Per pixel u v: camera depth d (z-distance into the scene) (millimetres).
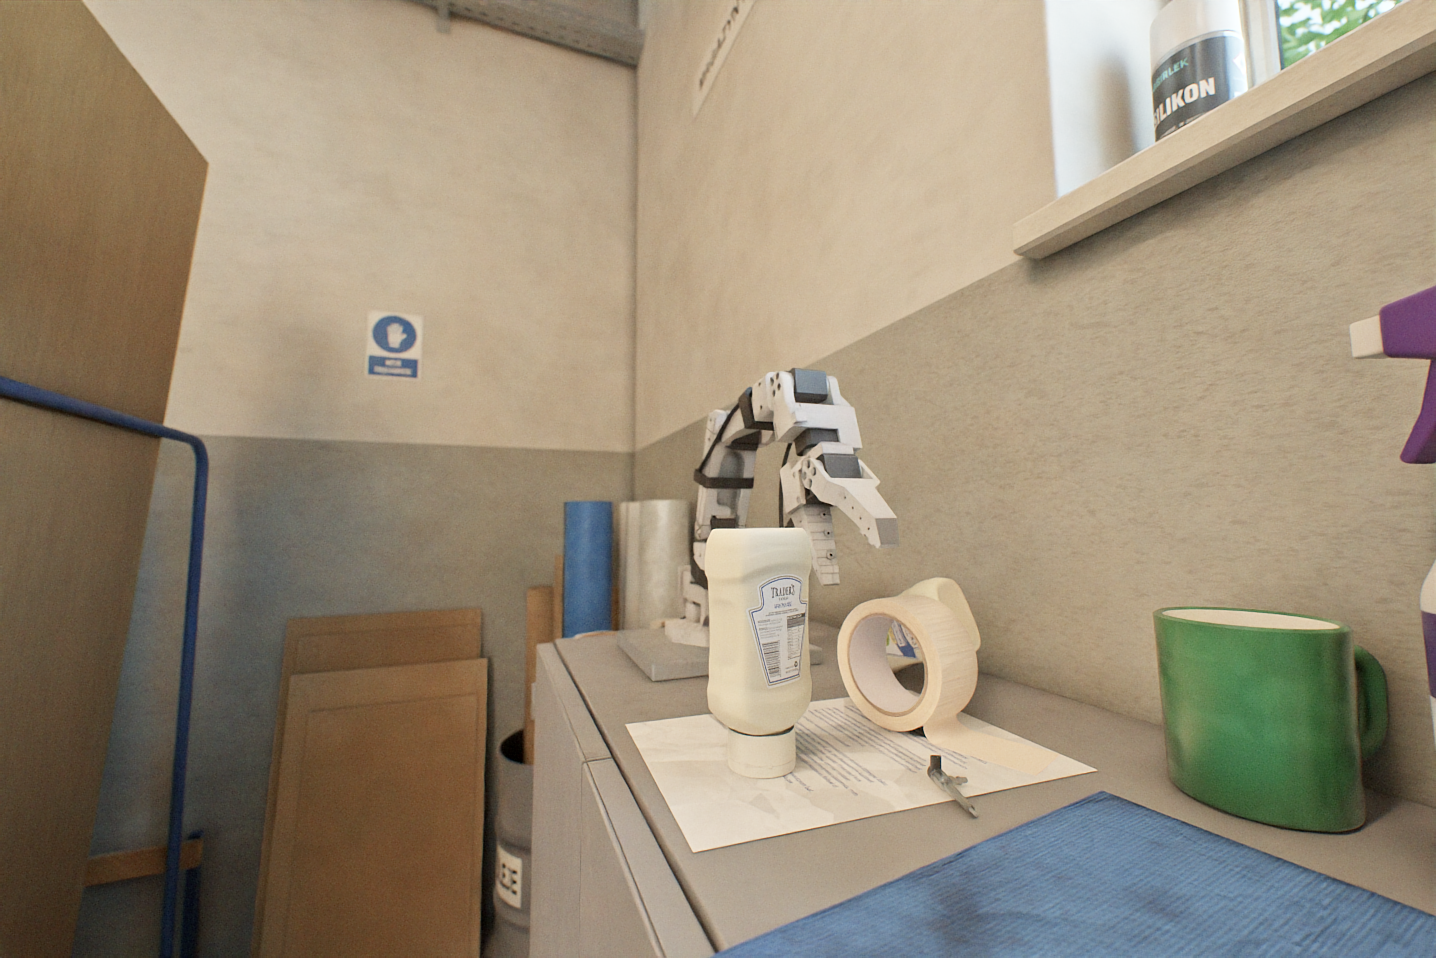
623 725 430
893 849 266
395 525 1746
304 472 1672
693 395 1446
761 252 1096
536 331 1949
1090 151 540
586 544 1276
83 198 1000
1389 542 320
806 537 374
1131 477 451
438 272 1851
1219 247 400
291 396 1676
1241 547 383
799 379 458
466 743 1689
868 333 774
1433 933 207
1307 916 216
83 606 1109
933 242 663
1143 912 219
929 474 659
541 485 1913
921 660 523
